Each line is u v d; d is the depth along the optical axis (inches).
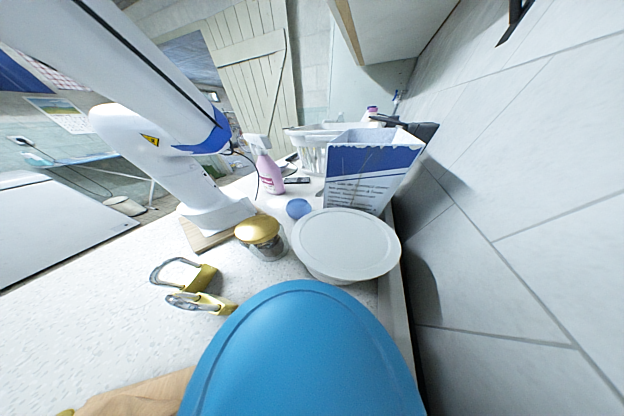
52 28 2.54
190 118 5.19
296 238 6.70
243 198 12.36
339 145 5.98
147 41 3.80
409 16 15.10
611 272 2.36
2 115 43.06
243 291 8.33
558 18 4.38
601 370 2.20
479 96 6.86
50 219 42.34
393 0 12.77
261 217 8.65
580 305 2.54
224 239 11.75
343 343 3.59
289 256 10.25
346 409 2.79
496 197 4.59
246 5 39.66
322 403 2.86
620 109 2.75
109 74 3.29
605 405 2.10
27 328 7.30
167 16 49.50
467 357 4.04
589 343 2.36
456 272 5.20
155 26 52.87
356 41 19.65
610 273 2.36
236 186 21.43
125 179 69.52
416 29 17.65
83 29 2.77
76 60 2.90
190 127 5.39
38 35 2.50
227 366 3.35
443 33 15.88
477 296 4.26
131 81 3.60
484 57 7.38
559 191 3.23
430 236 7.32
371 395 2.91
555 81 3.95
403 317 5.63
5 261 38.17
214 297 6.93
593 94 3.17
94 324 7.30
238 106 64.78
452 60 11.25
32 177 38.26
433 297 5.91
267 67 49.01
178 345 6.45
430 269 6.59
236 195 12.75
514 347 3.19
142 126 5.96
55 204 42.40
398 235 12.25
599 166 2.79
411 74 29.67
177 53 87.23
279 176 16.22
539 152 3.82
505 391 3.12
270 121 63.71
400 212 12.39
